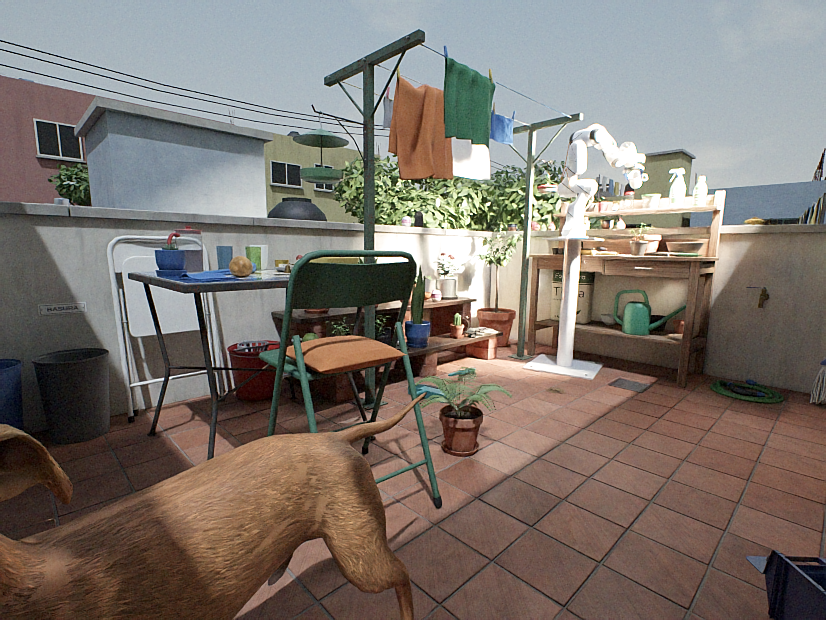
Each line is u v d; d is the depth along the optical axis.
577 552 1.179
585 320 3.226
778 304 2.599
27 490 1.440
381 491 1.465
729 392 2.490
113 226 1.992
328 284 1.194
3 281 1.755
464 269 3.843
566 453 1.751
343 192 5.916
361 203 5.606
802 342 2.538
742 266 2.706
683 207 2.758
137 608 0.477
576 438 1.892
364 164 2.081
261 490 0.609
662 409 2.254
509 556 1.157
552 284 3.370
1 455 0.374
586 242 3.364
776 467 1.660
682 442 1.867
